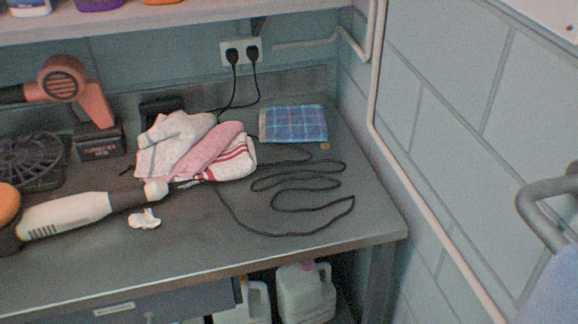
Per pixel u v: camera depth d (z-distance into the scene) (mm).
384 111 1132
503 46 668
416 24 904
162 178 1121
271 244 981
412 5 907
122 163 1200
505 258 752
